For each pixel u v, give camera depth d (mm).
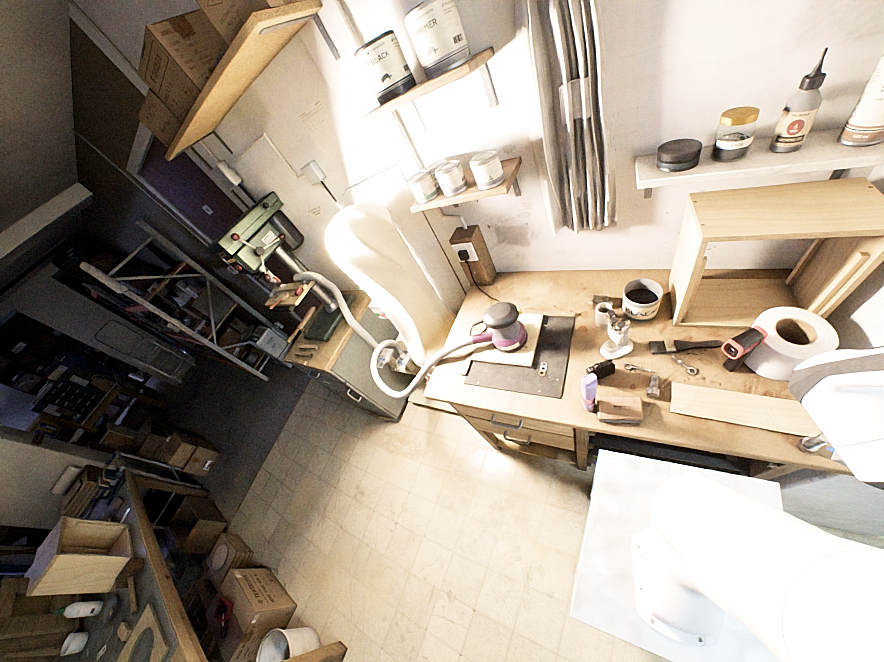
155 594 965
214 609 1339
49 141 1185
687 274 620
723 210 526
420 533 1475
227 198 1390
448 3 439
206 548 1920
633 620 451
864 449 240
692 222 576
